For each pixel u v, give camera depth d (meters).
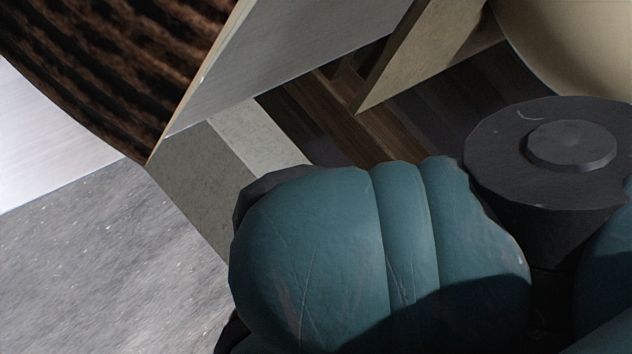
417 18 0.323
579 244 0.100
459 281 0.102
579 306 0.101
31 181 0.315
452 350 0.106
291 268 0.102
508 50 2.519
